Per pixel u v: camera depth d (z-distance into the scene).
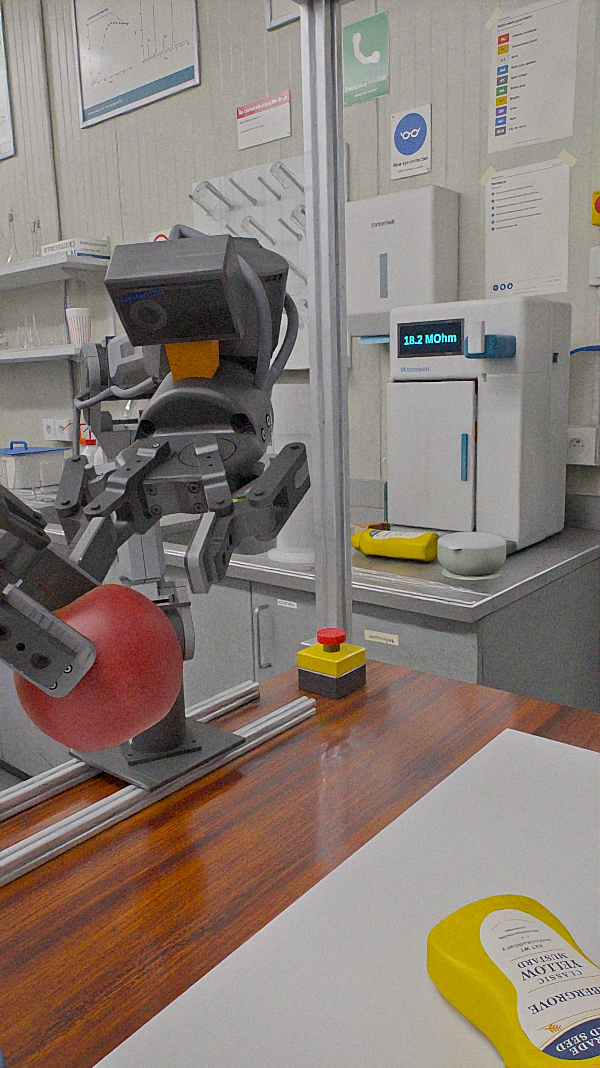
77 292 3.030
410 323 1.701
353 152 2.142
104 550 0.378
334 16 1.030
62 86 2.882
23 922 0.628
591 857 0.689
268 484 0.386
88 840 0.738
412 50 1.983
